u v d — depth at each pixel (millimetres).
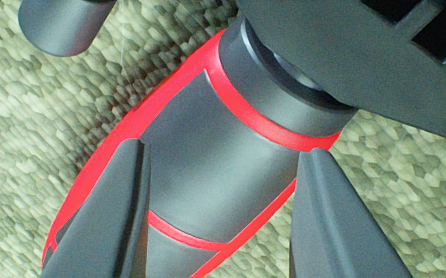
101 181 92
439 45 122
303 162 99
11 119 185
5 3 165
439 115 125
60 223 169
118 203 88
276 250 179
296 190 103
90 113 175
